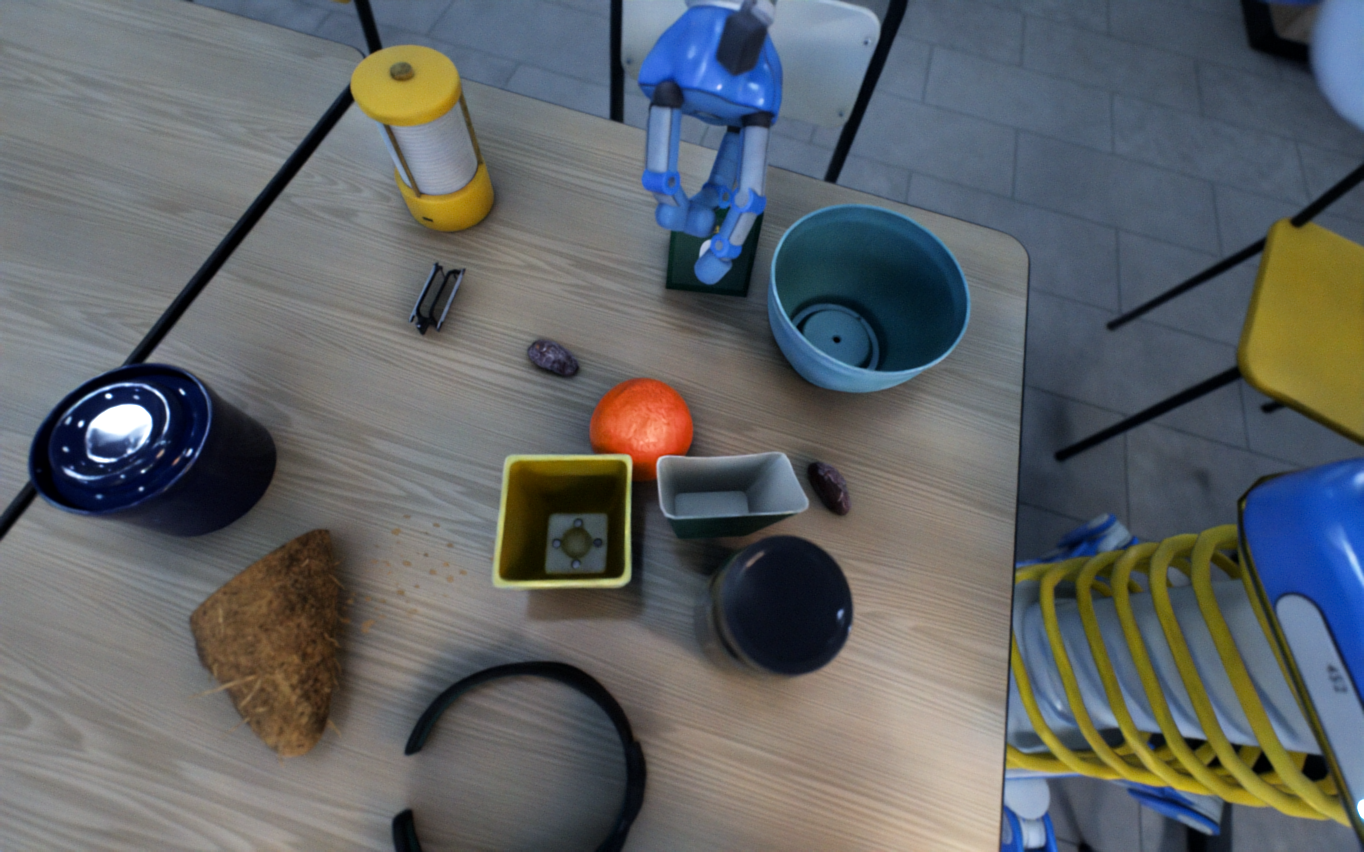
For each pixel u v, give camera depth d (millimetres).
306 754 401
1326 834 1091
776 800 412
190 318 530
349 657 428
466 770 405
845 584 334
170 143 610
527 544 443
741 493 501
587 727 421
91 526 450
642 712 428
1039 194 1724
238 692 369
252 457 449
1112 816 1075
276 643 375
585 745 417
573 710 425
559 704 426
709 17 366
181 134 616
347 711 414
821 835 406
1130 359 1504
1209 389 1049
